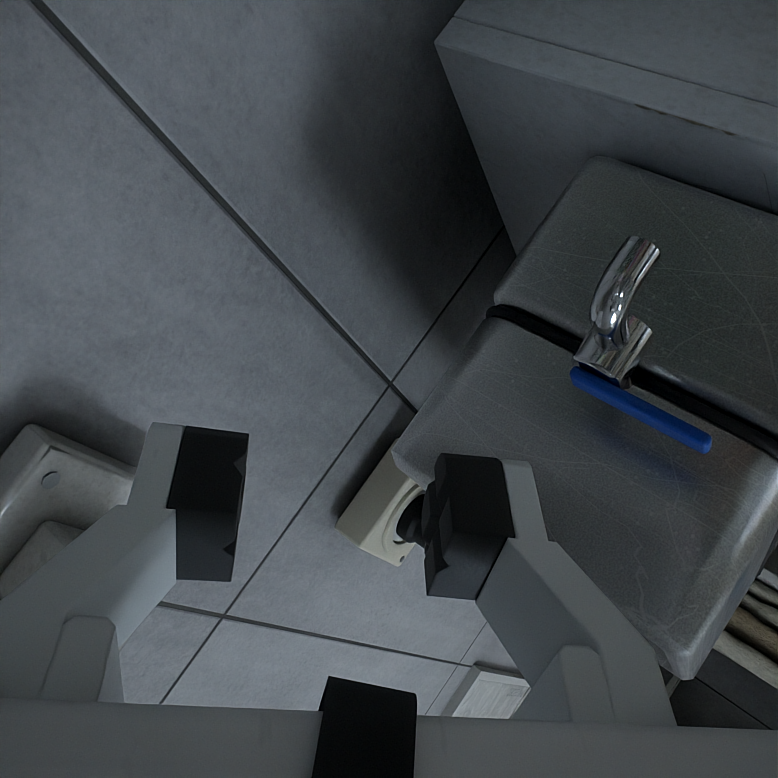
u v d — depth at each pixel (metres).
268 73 0.335
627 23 0.340
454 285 0.547
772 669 1.490
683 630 0.267
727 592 0.275
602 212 0.336
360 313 0.474
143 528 0.097
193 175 0.330
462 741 0.077
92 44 0.271
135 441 0.378
